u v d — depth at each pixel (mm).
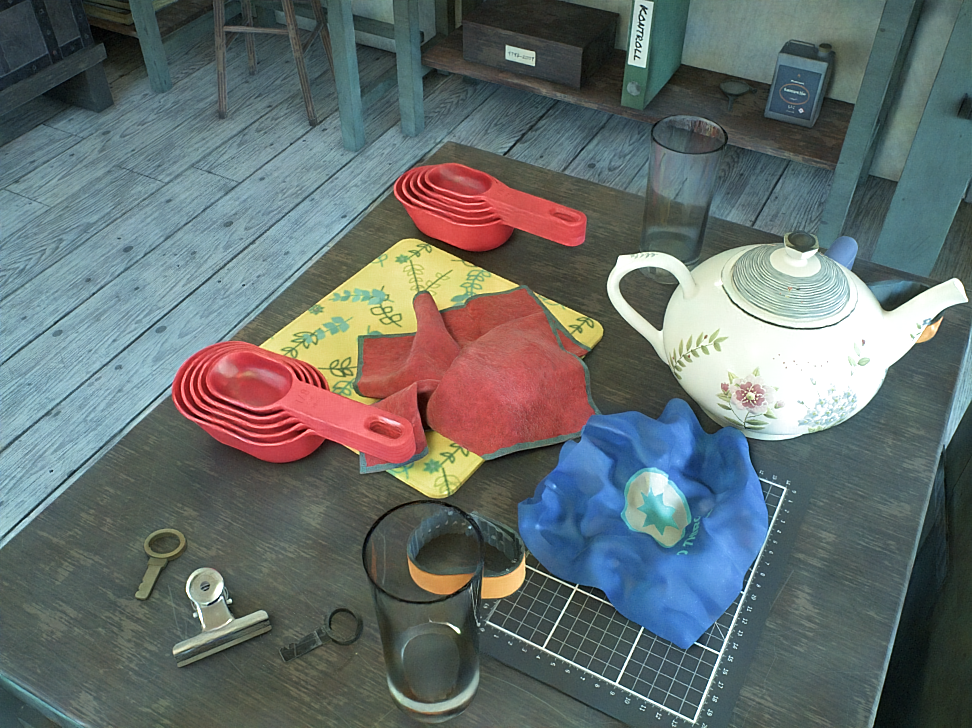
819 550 651
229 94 2970
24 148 2737
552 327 789
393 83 2789
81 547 653
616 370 780
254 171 2652
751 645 596
